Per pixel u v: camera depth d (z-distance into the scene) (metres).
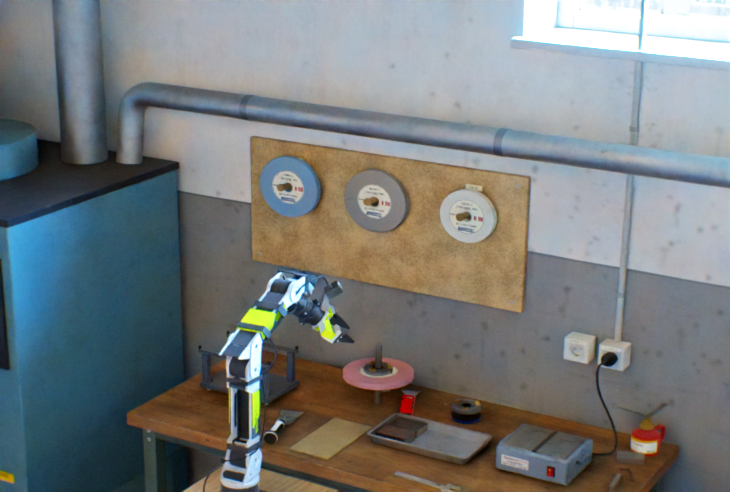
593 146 3.727
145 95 4.392
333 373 4.439
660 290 3.890
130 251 4.407
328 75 4.211
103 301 4.340
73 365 4.276
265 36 4.280
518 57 3.894
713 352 3.867
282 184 4.287
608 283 3.961
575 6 3.994
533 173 3.975
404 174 4.159
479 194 4.016
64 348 4.226
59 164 4.479
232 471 3.595
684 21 3.852
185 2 4.388
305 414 4.151
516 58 3.898
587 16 3.975
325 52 4.193
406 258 4.241
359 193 4.207
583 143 3.744
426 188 4.136
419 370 4.362
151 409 4.175
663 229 3.834
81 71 4.384
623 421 4.066
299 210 4.332
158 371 4.648
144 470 4.687
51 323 4.156
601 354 3.974
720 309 3.821
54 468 4.289
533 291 4.085
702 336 3.869
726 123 3.663
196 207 4.605
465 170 4.055
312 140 4.307
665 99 3.724
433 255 4.192
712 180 3.582
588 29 3.985
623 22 3.929
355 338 4.446
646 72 3.728
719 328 3.838
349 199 4.231
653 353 3.956
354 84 4.176
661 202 3.814
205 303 4.705
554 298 4.059
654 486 3.969
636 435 3.908
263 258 4.506
